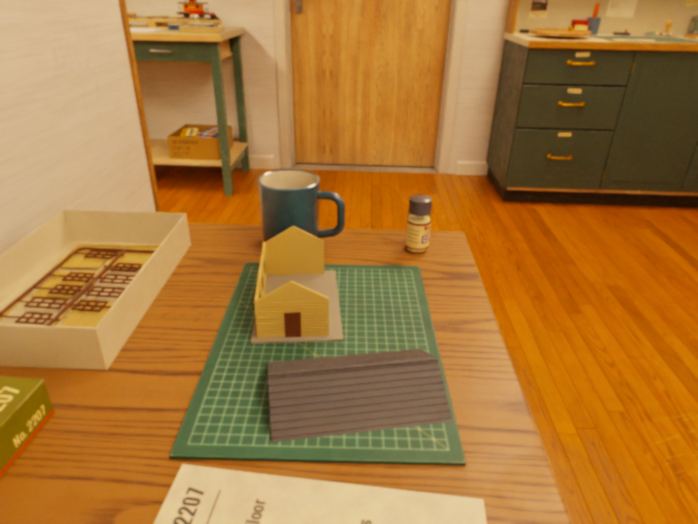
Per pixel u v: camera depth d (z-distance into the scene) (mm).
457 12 2862
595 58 2453
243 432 393
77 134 814
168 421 406
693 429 1403
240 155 3102
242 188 3026
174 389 438
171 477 360
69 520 330
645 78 2482
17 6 666
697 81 2476
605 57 2449
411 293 576
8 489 349
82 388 438
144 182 1067
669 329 1819
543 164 2715
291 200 618
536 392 1524
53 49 744
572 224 2626
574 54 2450
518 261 2259
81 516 333
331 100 3242
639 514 1173
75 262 623
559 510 341
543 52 2453
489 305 562
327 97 3234
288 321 487
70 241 682
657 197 2840
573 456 1316
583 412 1454
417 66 3118
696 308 1942
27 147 695
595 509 1182
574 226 2604
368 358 452
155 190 1108
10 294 566
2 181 650
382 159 3409
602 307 1939
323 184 3107
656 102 2532
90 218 667
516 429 404
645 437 1376
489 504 344
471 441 392
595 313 1902
